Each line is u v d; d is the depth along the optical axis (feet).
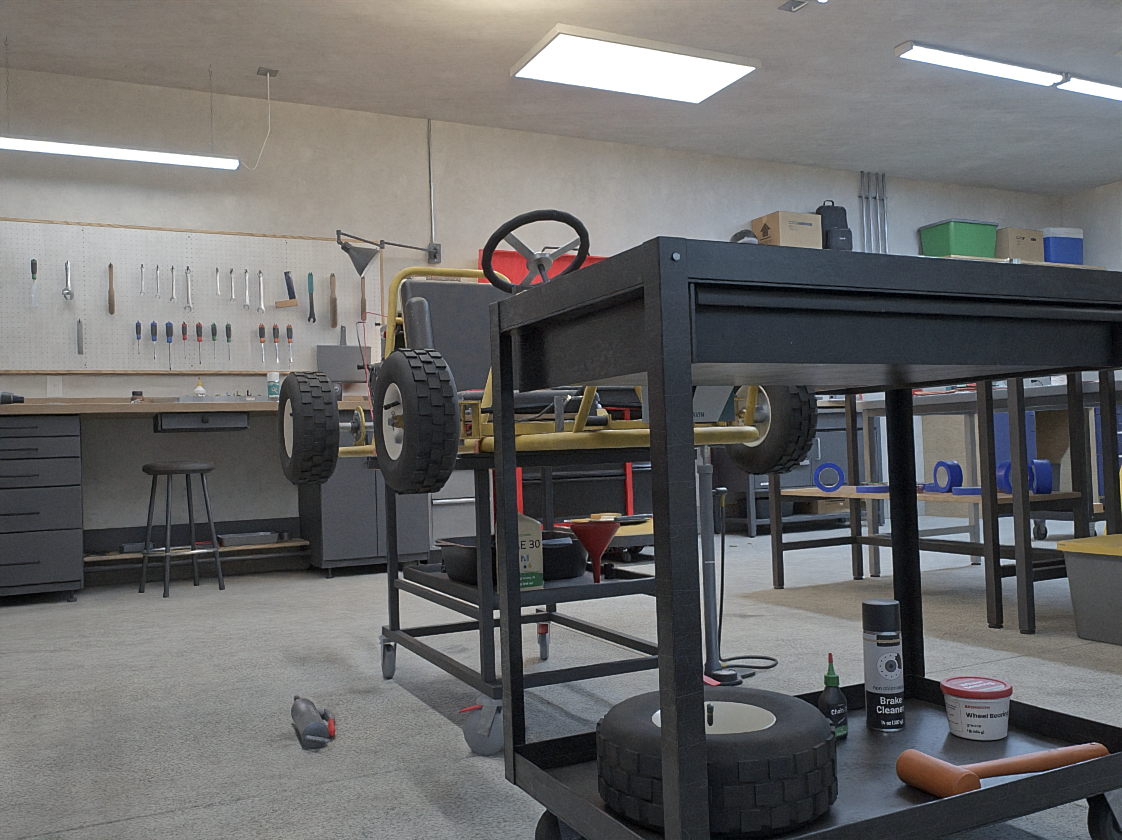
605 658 9.532
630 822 4.230
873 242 24.677
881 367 4.446
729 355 3.699
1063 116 20.943
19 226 16.348
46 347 16.451
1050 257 26.354
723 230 22.825
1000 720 5.178
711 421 5.884
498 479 4.887
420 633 8.875
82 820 5.674
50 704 8.477
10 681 9.450
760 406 7.318
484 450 6.735
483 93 18.393
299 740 7.129
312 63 16.711
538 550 7.327
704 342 3.651
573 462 7.036
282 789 6.084
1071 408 11.069
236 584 16.242
